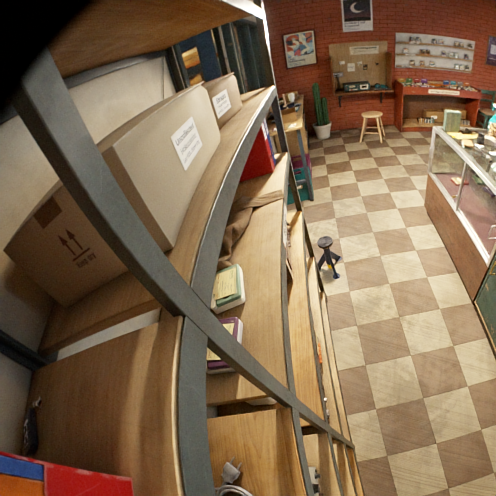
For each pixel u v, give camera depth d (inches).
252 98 23.11
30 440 4.06
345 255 89.77
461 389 69.23
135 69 10.61
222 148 14.45
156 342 7.32
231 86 16.65
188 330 8.01
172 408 6.35
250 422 18.99
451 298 81.98
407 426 65.01
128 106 12.45
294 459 17.87
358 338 75.86
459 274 85.47
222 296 22.86
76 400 5.95
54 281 6.45
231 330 21.13
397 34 87.24
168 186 8.59
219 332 10.57
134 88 12.04
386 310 79.92
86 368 6.66
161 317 23.37
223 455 17.59
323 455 30.89
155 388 6.57
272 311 23.53
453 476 59.01
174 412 6.36
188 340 7.91
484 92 125.22
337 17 72.00
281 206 30.66
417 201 103.99
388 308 80.23
